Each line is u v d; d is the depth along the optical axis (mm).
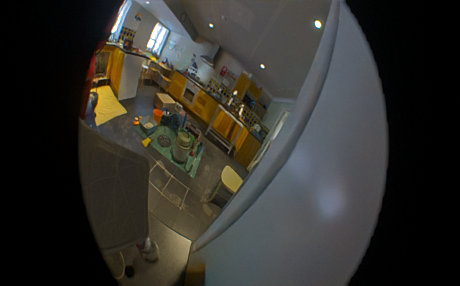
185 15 1302
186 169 1414
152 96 1950
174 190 1013
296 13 391
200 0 818
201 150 2075
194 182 1360
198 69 2917
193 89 2639
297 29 554
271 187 114
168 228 147
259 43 1346
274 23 731
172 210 820
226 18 1158
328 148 56
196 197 1198
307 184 67
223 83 3059
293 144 118
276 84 2254
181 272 95
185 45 2516
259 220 104
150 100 1767
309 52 666
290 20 524
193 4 943
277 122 2546
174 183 1081
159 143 1267
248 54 2006
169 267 87
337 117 50
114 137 528
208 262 143
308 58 754
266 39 1125
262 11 668
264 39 1158
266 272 54
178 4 864
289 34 712
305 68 946
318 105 80
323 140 64
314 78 97
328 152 55
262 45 1340
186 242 154
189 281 151
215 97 2810
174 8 869
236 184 1283
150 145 1102
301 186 73
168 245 120
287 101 2363
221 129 3126
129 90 1026
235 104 3436
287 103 2349
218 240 162
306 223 51
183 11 1152
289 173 96
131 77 937
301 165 83
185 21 1477
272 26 801
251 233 103
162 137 1387
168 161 1229
